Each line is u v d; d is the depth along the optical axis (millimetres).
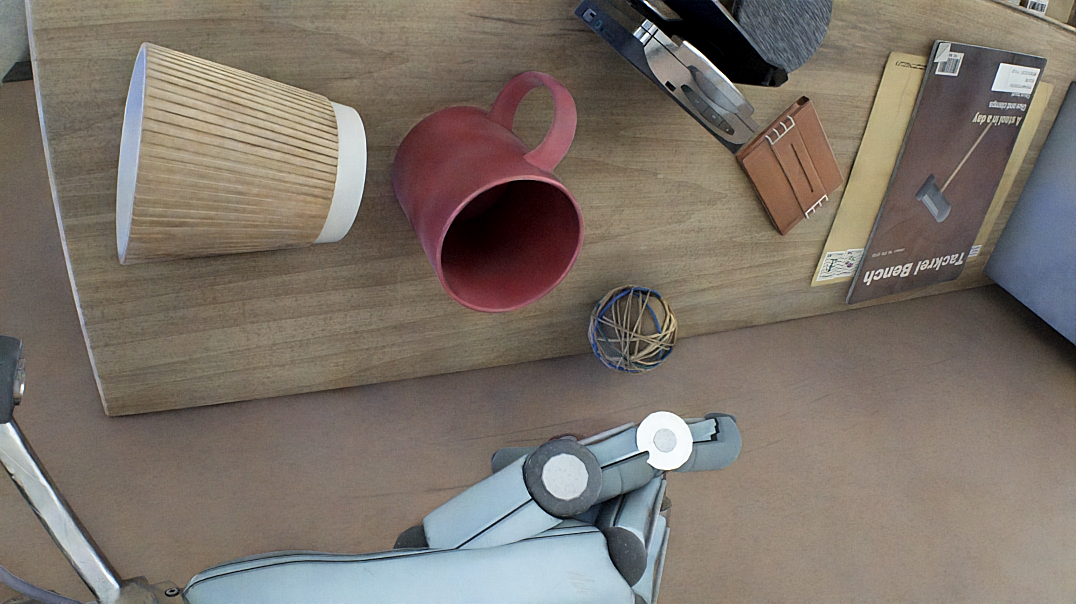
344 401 490
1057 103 664
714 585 406
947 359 661
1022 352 699
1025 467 534
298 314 445
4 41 946
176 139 267
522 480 198
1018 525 474
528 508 192
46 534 348
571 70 423
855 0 475
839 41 491
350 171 330
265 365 457
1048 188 696
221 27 327
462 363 527
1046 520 481
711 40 410
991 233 750
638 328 499
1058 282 693
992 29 552
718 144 503
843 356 635
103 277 374
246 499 404
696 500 463
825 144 533
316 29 349
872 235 629
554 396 531
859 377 611
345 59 365
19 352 144
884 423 560
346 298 454
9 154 716
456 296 364
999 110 604
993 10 539
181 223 282
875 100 539
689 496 466
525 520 190
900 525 464
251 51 341
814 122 515
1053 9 1420
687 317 600
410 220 389
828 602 403
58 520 146
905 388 607
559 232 394
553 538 189
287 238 329
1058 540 463
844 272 651
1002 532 466
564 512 197
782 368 604
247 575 167
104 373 408
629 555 190
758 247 586
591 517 266
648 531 211
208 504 395
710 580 409
